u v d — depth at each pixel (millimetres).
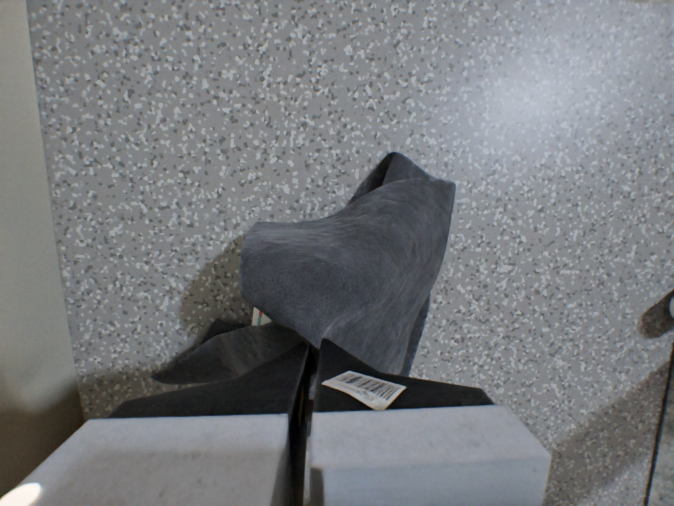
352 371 73
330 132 170
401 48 165
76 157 163
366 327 129
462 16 165
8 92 186
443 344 193
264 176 171
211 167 168
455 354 194
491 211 182
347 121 169
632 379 206
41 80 156
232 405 57
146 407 57
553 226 186
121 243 171
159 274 175
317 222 156
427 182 161
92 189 166
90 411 184
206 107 163
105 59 157
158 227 171
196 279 177
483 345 195
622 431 212
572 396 205
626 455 215
